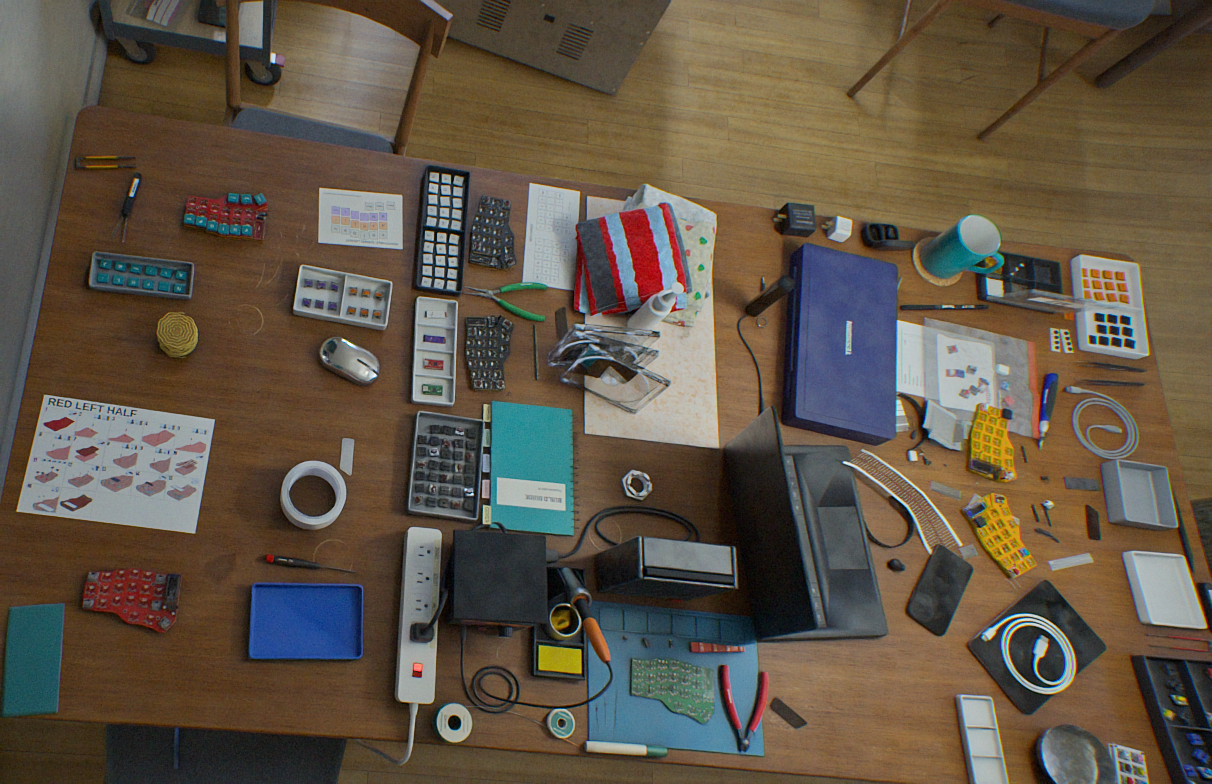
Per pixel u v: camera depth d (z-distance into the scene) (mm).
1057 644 1492
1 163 1698
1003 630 1485
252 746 1542
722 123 2658
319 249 1505
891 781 1393
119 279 1426
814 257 1599
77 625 1276
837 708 1412
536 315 1521
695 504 1475
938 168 2728
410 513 1392
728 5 2790
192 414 1389
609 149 2573
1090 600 1533
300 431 1408
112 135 1506
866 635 1440
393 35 2571
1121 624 1528
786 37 2788
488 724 1323
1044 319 1686
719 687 1390
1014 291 1686
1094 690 1486
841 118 2729
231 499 1360
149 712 1257
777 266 1634
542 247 1572
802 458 1515
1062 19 2406
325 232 1516
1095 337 1682
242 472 1375
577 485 1454
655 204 1587
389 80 2526
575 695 1355
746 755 1369
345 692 1305
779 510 1289
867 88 2777
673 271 1494
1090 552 1559
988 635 1471
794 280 1602
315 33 2532
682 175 2584
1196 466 2549
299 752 1550
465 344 1495
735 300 1600
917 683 1444
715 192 2584
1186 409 2599
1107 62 2933
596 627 1233
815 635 1427
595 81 2570
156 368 1402
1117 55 2945
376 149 1923
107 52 2412
